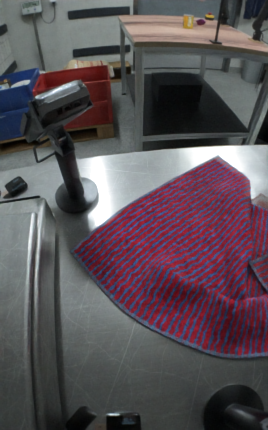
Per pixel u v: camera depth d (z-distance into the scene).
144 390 0.244
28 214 0.276
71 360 0.262
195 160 0.491
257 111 1.565
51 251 0.317
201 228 0.382
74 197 0.403
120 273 0.334
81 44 2.547
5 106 1.528
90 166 0.473
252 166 0.488
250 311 0.274
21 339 0.189
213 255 0.353
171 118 1.773
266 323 0.273
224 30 1.504
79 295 0.316
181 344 0.279
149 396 0.239
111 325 0.293
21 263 0.236
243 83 2.948
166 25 1.454
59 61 2.668
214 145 1.960
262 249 0.359
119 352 0.272
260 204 0.422
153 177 0.456
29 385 0.166
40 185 0.440
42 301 0.246
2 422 0.140
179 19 1.721
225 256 0.346
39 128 0.253
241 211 0.374
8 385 0.162
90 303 0.310
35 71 1.605
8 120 1.628
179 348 0.276
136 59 1.172
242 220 0.363
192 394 0.240
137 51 1.134
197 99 1.954
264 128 1.277
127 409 0.229
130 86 2.145
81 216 0.397
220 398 0.227
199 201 0.417
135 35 1.180
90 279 0.331
